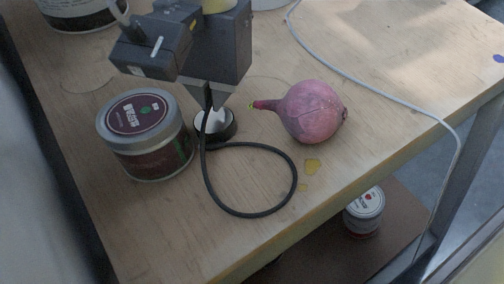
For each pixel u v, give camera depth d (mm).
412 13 669
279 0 641
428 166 1443
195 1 340
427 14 671
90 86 502
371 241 1070
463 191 922
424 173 1421
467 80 565
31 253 268
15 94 492
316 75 548
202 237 382
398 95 534
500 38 640
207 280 356
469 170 850
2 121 376
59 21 551
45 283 262
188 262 365
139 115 387
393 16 659
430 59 590
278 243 418
